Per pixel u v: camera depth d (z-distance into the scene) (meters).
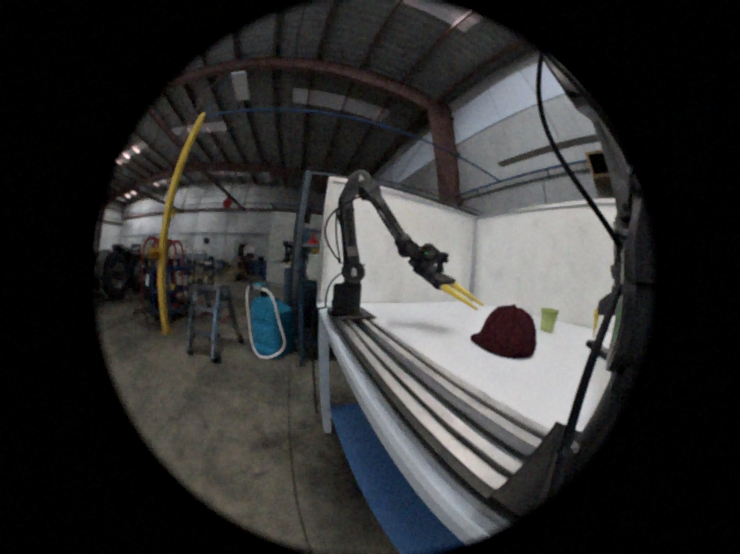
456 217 1.243
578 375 0.206
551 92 1.306
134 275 2.180
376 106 5.616
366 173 0.546
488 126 3.450
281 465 0.601
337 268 0.972
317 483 0.541
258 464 0.547
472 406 0.172
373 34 2.127
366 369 0.310
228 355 1.633
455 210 1.204
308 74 3.781
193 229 12.234
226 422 0.758
